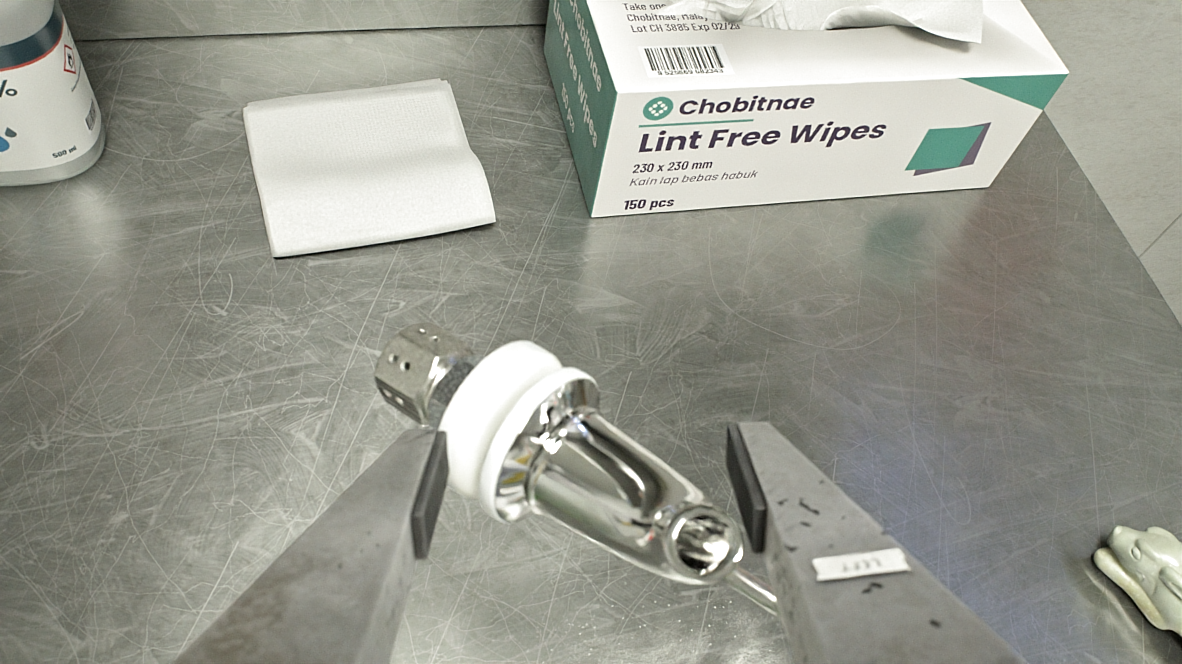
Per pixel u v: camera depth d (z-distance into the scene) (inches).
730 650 15.54
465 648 14.96
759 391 18.39
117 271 17.81
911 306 20.10
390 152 19.90
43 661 13.99
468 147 20.16
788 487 6.34
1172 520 18.13
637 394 17.97
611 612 15.61
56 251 17.86
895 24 19.47
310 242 18.29
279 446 16.38
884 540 5.68
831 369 18.92
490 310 18.53
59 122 17.62
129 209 18.61
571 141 20.98
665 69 17.70
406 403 8.01
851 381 18.83
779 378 18.62
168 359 16.97
